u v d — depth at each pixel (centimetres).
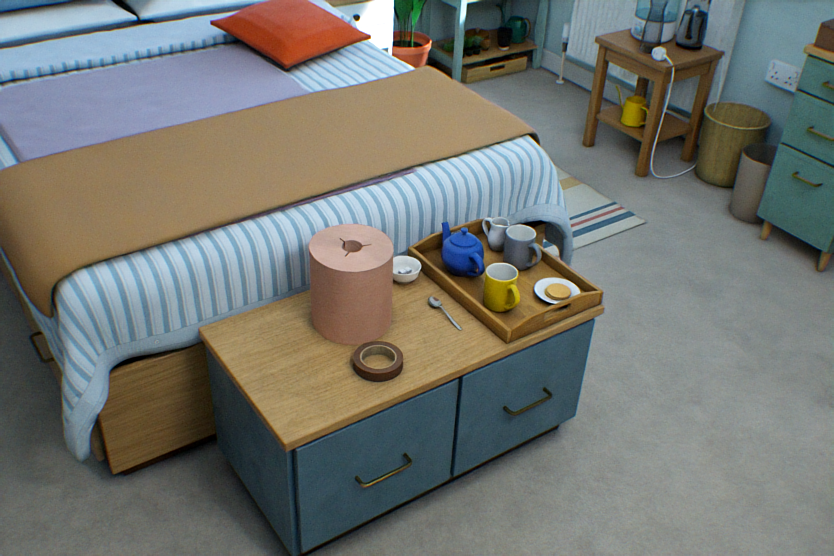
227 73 284.3
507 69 458.2
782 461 237.6
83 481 221.6
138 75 279.2
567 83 452.9
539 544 211.5
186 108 260.7
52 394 247.1
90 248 193.8
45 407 242.8
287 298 213.6
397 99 269.4
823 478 233.1
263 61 294.3
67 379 189.5
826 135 293.0
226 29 297.9
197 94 269.4
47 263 191.3
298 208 217.5
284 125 249.4
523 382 213.1
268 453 188.9
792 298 301.5
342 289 191.1
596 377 263.0
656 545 212.7
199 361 214.5
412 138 246.8
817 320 291.6
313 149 238.0
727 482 230.5
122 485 221.1
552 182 253.4
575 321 212.2
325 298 194.7
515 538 212.7
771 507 224.1
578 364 223.8
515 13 476.9
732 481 230.9
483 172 240.1
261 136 243.1
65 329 188.4
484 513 218.6
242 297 209.3
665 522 218.7
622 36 366.3
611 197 355.0
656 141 365.8
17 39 295.7
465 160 242.2
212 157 231.6
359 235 200.5
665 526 217.6
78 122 249.9
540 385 218.3
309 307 210.9
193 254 199.7
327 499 191.4
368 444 189.8
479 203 241.3
